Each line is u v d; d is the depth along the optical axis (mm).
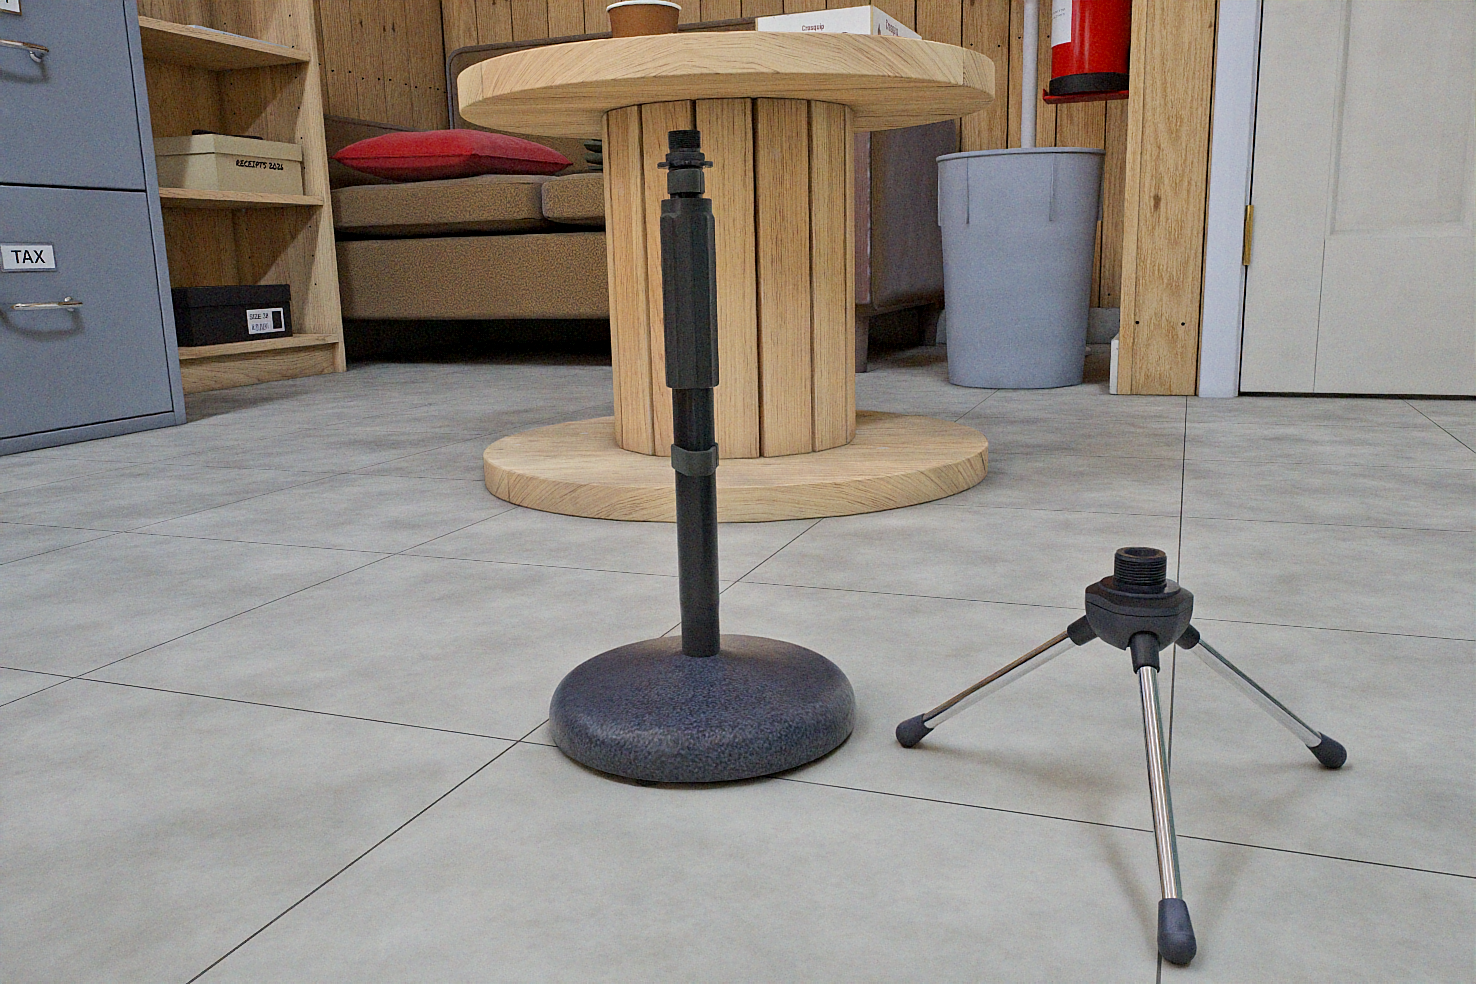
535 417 1808
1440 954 391
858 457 1178
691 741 524
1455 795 502
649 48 979
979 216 1972
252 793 533
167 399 1801
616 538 1006
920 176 2552
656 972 392
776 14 2792
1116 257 2896
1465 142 1680
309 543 1016
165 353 1794
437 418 1825
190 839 491
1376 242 1735
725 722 532
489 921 424
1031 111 2558
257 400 2142
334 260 2630
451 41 3439
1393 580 823
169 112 2518
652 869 458
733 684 564
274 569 931
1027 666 513
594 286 2504
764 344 1167
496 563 932
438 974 394
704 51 972
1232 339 1818
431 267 2641
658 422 1204
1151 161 1822
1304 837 470
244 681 679
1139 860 455
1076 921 415
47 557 989
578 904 434
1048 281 1968
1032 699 621
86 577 921
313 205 2608
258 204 2515
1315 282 1773
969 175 1969
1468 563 861
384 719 616
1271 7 1724
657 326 1183
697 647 582
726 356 1167
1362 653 678
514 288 2575
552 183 2466
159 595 864
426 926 422
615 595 834
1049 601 794
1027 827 484
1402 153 1704
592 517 1085
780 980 386
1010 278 1971
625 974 391
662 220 544
